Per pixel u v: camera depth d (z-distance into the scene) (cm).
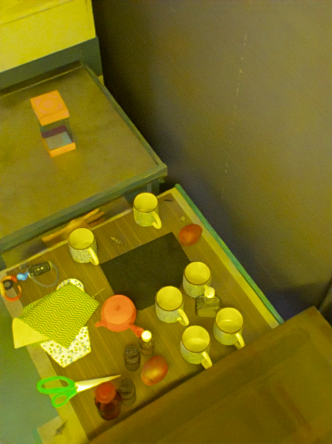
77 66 247.6
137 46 275.5
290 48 173.1
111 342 179.4
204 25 211.6
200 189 284.1
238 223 261.6
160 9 237.4
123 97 325.9
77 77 244.4
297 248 223.0
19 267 192.0
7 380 264.5
